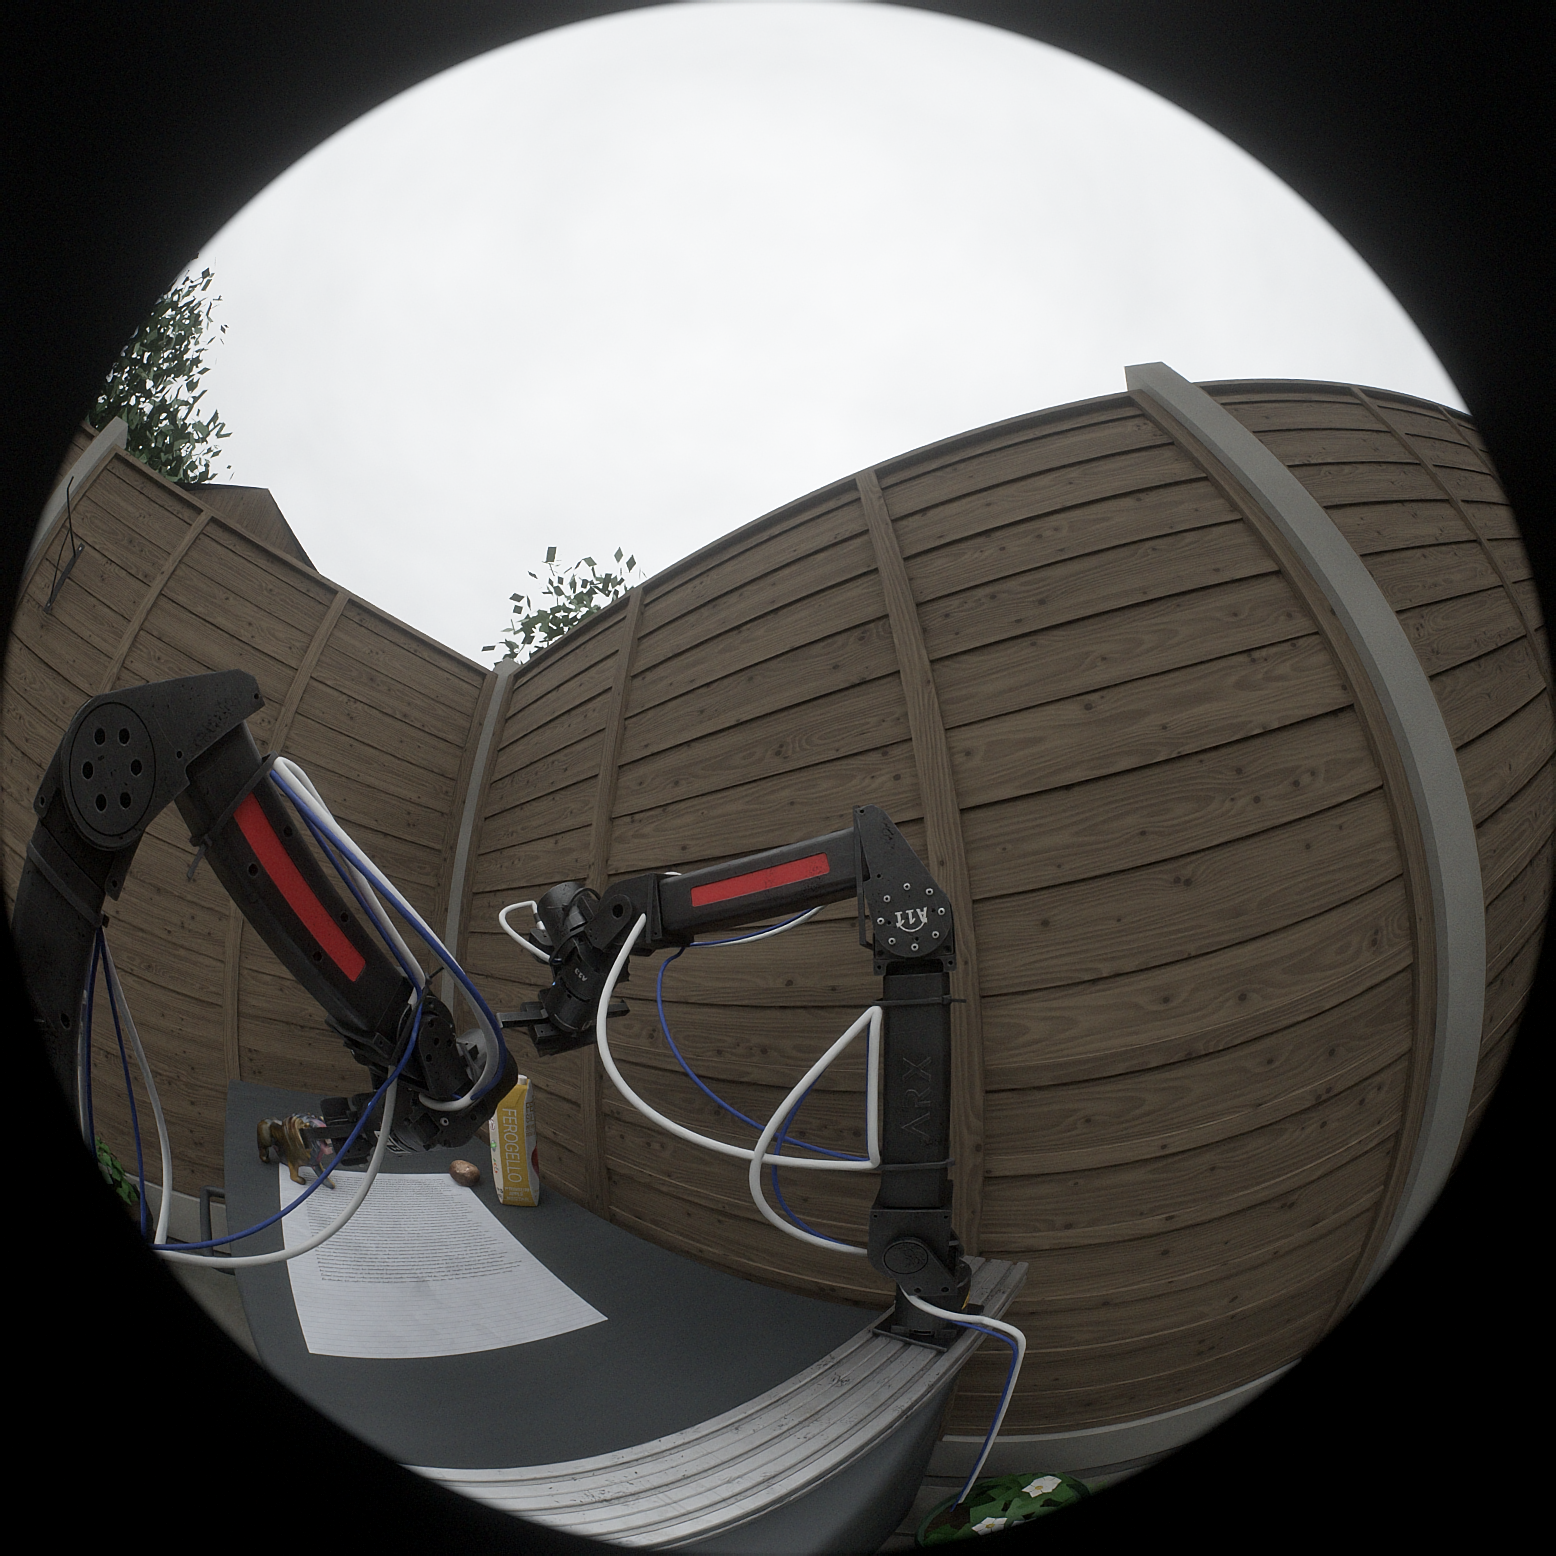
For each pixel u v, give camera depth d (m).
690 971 0.643
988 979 0.440
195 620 0.480
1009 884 0.463
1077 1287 0.232
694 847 0.710
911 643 0.613
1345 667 0.268
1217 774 0.369
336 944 0.175
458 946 1.016
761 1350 0.198
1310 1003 0.226
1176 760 0.401
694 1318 0.242
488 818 1.149
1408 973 0.140
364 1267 0.151
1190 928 0.343
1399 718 0.195
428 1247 0.240
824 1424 0.092
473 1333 0.138
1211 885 0.342
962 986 0.440
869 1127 0.267
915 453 0.741
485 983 0.926
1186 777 0.390
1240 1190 0.186
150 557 0.300
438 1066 0.219
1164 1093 0.296
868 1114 0.271
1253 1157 0.197
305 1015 0.628
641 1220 0.524
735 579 0.901
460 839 1.124
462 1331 0.134
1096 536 0.526
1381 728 0.224
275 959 0.605
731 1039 0.571
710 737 0.778
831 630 0.713
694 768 0.773
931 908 0.310
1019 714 0.520
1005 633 0.557
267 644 0.687
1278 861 0.301
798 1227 0.419
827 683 0.682
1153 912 0.371
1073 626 0.513
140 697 0.057
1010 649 0.552
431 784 1.105
